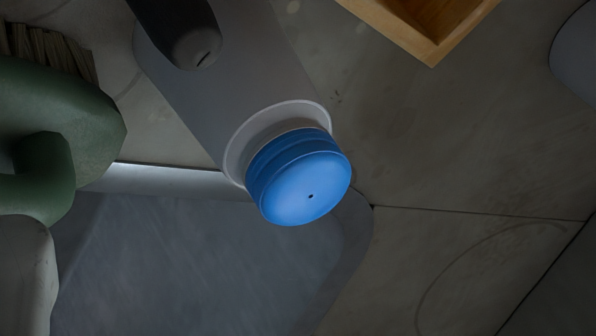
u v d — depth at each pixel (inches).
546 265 30.57
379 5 17.75
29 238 7.25
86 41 18.51
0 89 16.04
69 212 32.91
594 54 23.09
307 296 26.58
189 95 17.52
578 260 29.92
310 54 21.01
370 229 25.57
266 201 16.45
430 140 24.45
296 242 26.94
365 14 17.75
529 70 24.29
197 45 14.77
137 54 18.84
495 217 27.75
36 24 17.84
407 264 27.46
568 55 23.59
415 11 19.72
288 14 20.07
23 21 17.69
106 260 33.20
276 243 27.48
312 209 16.93
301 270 26.77
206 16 14.98
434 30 19.39
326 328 27.84
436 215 26.55
